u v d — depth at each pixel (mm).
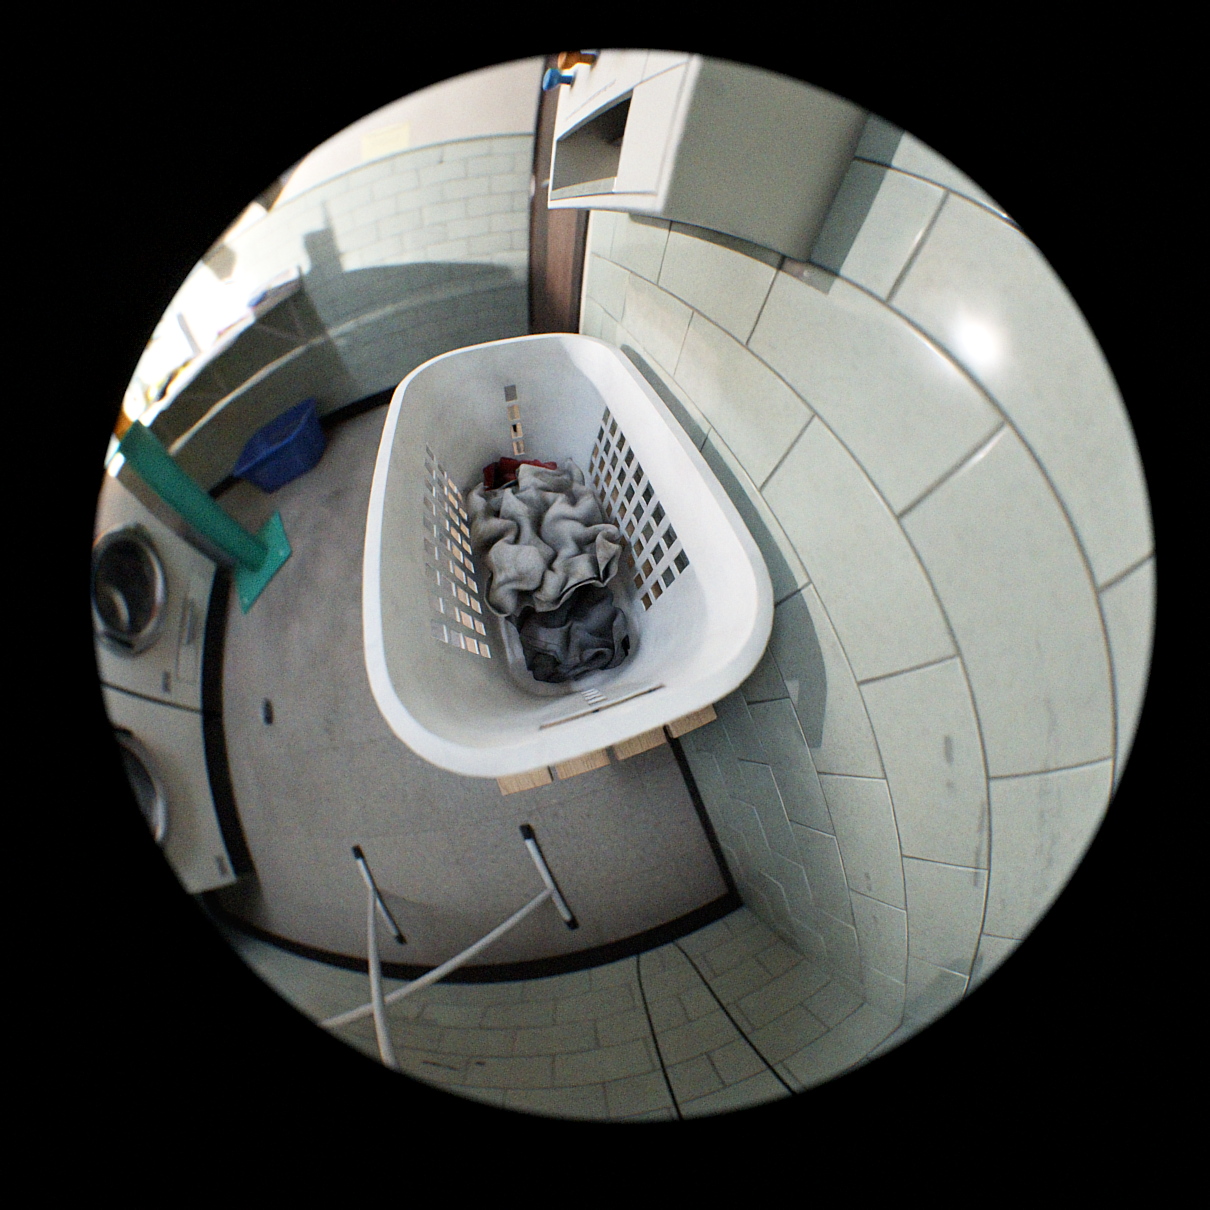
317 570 844
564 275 589
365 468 1062
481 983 330
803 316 151
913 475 130
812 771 278
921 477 125
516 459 528
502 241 760
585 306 518
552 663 402
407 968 312
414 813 619
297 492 958
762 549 299
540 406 484
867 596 189
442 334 1079
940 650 133
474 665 334
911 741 155
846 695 224
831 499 201
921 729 147
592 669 407
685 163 57
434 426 385
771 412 226
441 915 481
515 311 1138
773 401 219
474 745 173
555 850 654
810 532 231
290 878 332
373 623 185
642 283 309
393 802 616
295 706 637
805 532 237
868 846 187
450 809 651
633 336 392
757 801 411
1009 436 61
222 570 707
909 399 112
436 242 631
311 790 539
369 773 632
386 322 858
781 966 272
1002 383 52
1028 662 69
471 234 669
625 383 365
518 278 972
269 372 624
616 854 672
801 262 122
